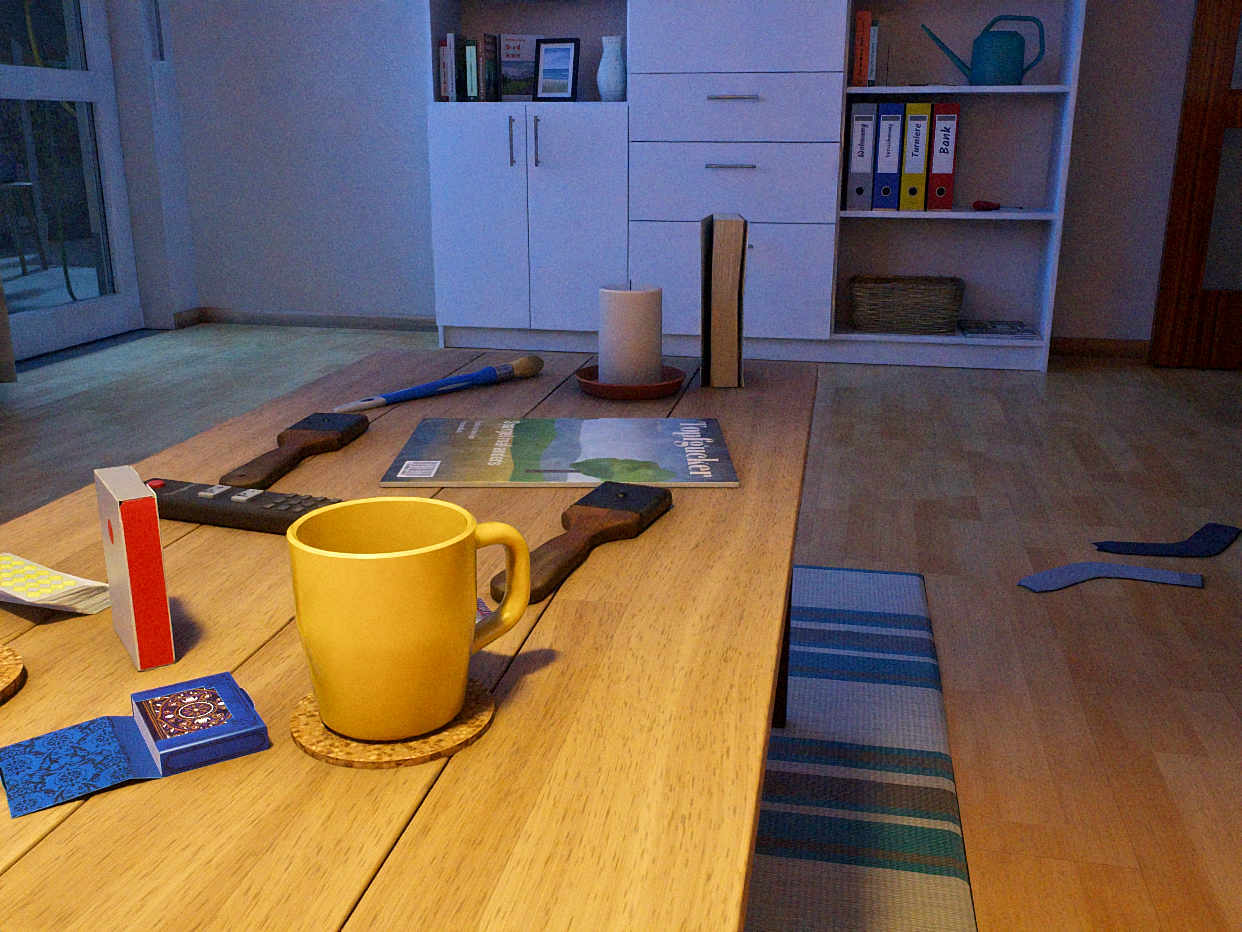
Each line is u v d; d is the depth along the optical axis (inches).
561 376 52.31
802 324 147.96
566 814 18.86
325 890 16.97
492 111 148.62
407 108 164.68
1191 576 77.95
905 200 142.50
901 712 59.38
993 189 150.91
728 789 19.59
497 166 150.41
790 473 37.61
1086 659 66.12
